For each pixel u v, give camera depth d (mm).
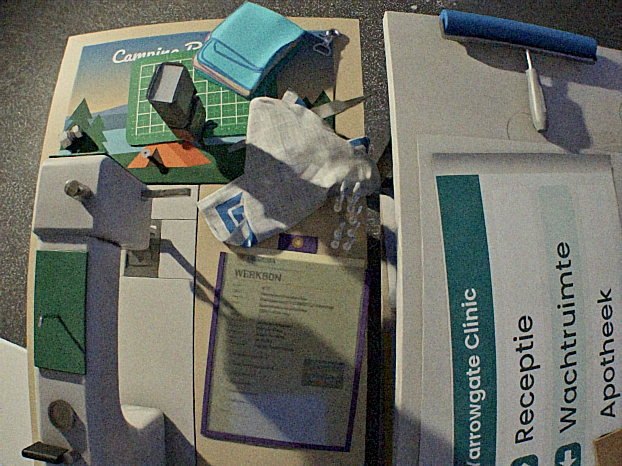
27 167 1512
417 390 531
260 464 604
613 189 575
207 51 700
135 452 468
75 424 376
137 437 482
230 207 670
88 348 393
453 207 566
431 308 544
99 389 395
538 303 544
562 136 594
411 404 527
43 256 402
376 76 1580
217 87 703
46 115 1550
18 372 690
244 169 671
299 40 708
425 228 562
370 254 1466
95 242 413
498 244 558
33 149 1525
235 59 690
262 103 668
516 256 556
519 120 597
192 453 605
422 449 512
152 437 538
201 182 677
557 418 515
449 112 596
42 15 1645
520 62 615
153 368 628
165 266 655
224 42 695
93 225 408
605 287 548
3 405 676
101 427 388
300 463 605
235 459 605
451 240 559
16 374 689
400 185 576
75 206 410
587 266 554
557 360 530
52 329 389
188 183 677
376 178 674
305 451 608
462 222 563
